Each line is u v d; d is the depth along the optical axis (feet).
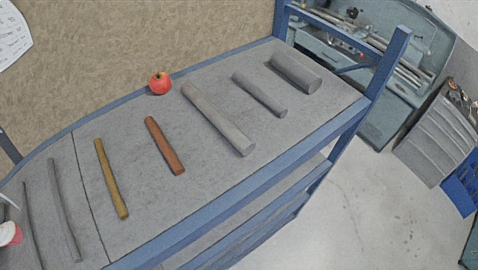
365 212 5.786
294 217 5.527
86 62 1.692
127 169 1.656
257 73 2.372
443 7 4.057
